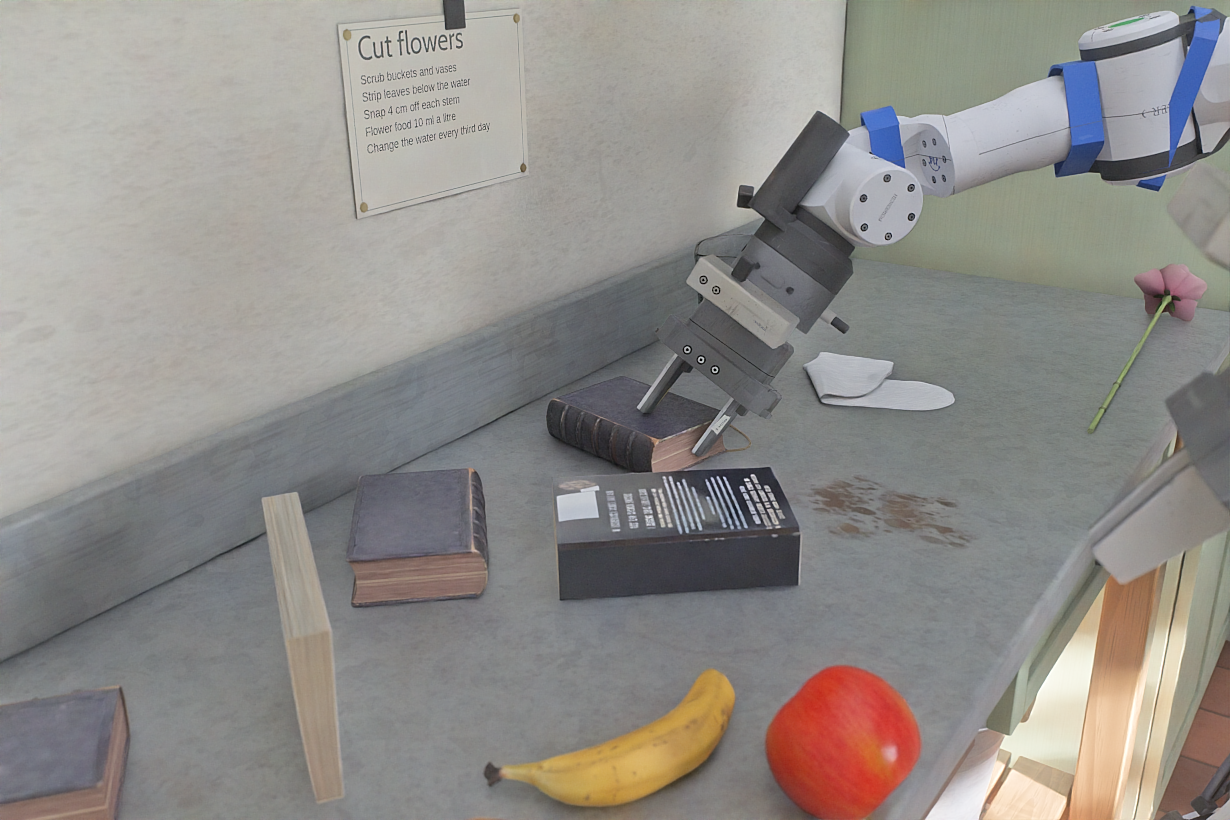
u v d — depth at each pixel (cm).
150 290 82.4
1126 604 153.6
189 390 86.8
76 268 77.6
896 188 93.4
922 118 100.6
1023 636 78.5
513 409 116.0
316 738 62.4
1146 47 95.0
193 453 85.9
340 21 91.2
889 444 107.3
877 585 84.2
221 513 89.0
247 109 85.9
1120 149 98.9
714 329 100.2
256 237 88.9
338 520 95.1
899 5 157.2
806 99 158.0
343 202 95.2
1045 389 119.4
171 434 86.3
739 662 75.6
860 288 154.5
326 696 61.7
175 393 85.9
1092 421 110.2
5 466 76.4
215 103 83.6
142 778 66.1
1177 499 51.2
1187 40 96.2
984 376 123.2
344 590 84.8
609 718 70.4
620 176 126.3
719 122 140.8
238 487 89.8
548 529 93.0
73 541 79.3
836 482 100.1
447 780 65.4
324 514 96.2
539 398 119.6
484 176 108.2
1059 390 119.1
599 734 69.0
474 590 83.5
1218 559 185.0
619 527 83.5
